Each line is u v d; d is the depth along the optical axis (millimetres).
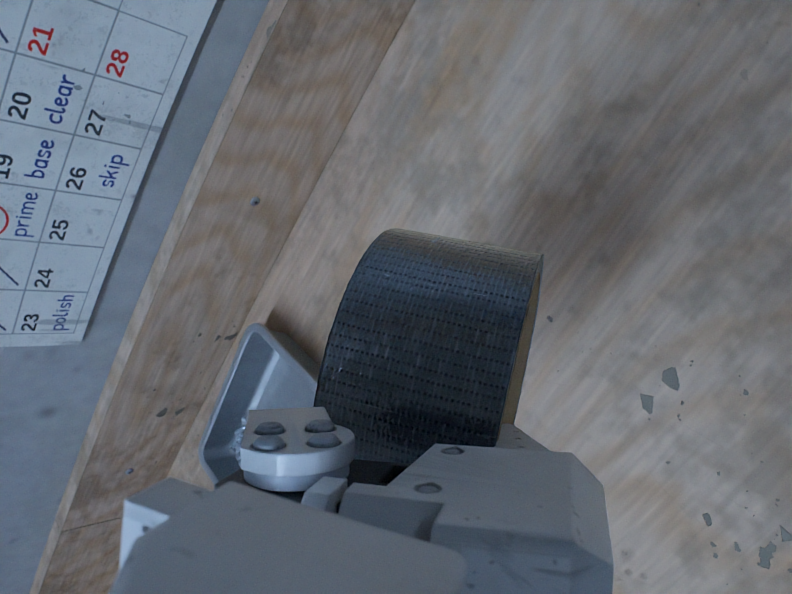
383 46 430
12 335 403
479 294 156
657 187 314
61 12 296
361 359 154
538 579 75
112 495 571
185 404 554
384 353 153
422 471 102
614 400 325
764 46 280
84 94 333
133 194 397
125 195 393
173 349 496
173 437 574
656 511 308
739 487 283
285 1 360
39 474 515
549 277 352
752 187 284
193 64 369
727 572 284
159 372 503
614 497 323
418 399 149
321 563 55
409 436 150
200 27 351
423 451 149
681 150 306
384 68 438
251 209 453
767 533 273
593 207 336
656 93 314
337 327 158
